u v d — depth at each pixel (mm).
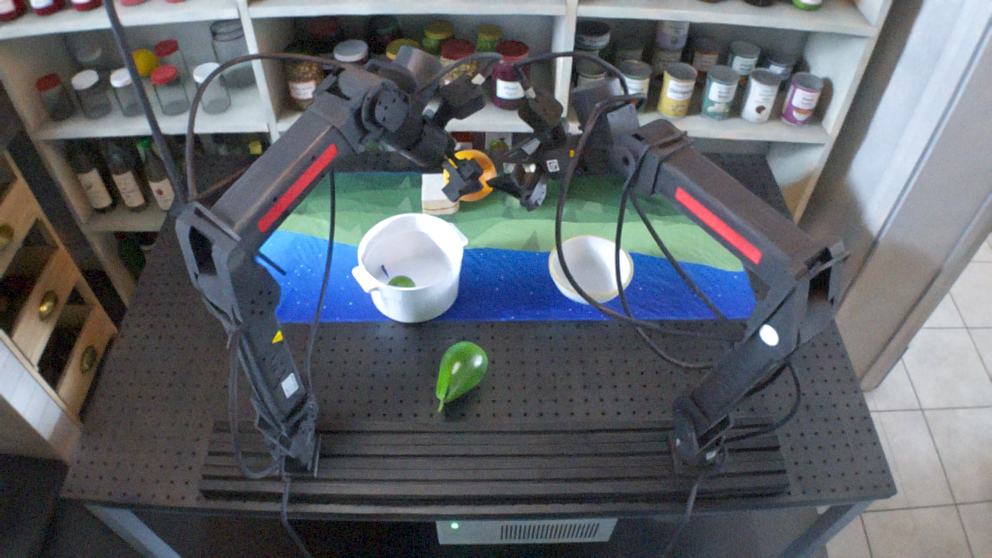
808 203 1916
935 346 2163
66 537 1698
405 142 817
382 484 966
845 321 1761
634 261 1302
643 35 1662
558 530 1457
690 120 1567
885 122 1487
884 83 1482
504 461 985
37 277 1884
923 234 1498
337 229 1352
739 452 1002
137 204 1817
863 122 1590
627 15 1329
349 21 1642
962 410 1994
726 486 958
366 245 1197
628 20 1632
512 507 980
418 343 1172
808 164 1662
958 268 1588
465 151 958
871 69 1538
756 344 706
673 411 931
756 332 698
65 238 2249
